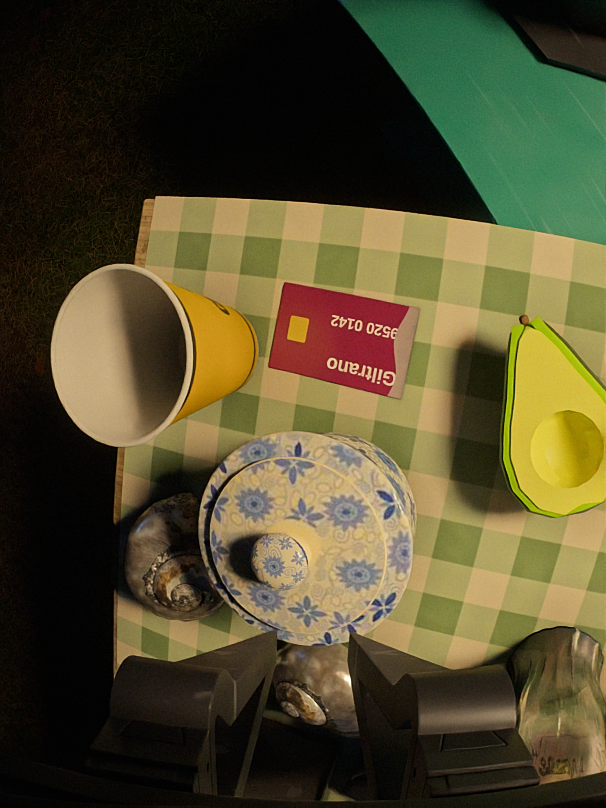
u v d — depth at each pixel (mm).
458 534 343
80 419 305
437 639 353
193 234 390
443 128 413
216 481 306
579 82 366
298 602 286
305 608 286
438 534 348
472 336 330
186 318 273
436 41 404
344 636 288
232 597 310
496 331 324
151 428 315
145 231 404
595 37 346
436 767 82
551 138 383
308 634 295
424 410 345
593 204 377
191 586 366
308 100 1109
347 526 273
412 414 347
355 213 348
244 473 293
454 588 347
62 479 1447
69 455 1430
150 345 373
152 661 105
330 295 357
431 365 340
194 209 388
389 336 347
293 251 365
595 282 299
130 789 75
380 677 125
